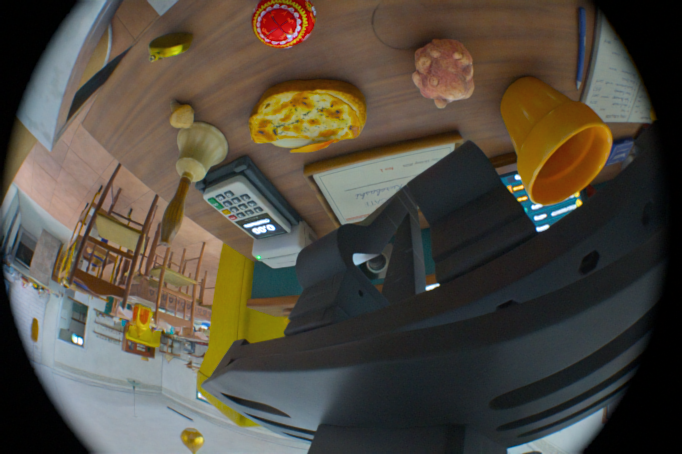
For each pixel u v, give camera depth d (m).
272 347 0.058
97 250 1.184
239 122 0.275
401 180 0.363
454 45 0.159
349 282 0.061
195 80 0.214
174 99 0.228
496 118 0.268
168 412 3.414
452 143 0.290
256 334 0.740
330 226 0.501
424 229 0.521
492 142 0.306
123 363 3.984
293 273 0.585
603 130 0.124
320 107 0.238
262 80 0.230
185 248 2.294
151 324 3.118
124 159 0.291
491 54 0.190
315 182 0.371
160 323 2.248
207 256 2.467
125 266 1.837
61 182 1.152
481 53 0.192
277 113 0.241
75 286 0.876
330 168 0.330
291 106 0.234
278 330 0.808
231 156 0.324
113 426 1.502
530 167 0.185
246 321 0.740
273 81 0.233
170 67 0.191
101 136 0.239
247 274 0.833
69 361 2.292
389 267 0.102
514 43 0.169
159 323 2.234
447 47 0.161
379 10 0.167
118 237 1.169
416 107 0.266
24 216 1.431
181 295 1.742
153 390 4.520
